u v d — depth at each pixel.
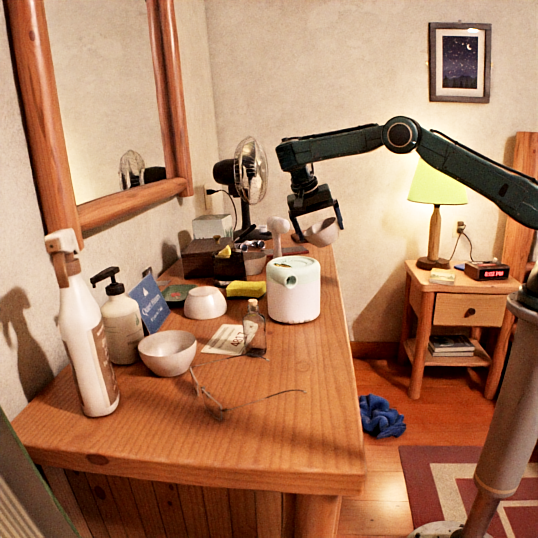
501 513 1.279
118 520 0.705
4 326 0.619
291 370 0.674
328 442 0.506
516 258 1.809
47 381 0.736
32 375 0.692
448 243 1.997
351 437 0.509
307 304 0.810
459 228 1.933
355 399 0.583
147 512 0.673
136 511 0.679
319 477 0.469
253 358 0.722
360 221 2.056
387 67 1.669
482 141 1.720
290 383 0.639
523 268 1.823
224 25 1.724
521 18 1.407
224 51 1.787
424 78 1.653
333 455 0.484
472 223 1.918
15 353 0.647
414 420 1.836
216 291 0.908
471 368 2.173
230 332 0.822
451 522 1.241
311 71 1.756
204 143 1.767
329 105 1.817
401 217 1.996
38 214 0.689
